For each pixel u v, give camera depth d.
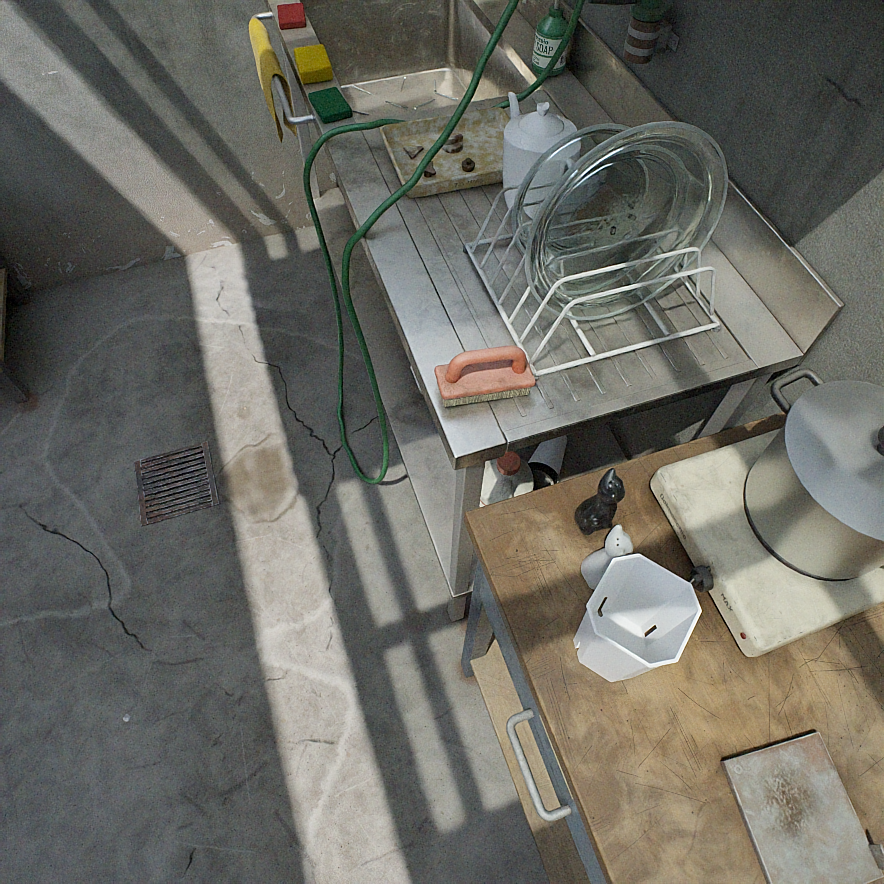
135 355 2.095
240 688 1.557
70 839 1.375
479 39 1.656
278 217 2.347
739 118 0.998
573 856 1.220
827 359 0.968
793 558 0.724
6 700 1.527
